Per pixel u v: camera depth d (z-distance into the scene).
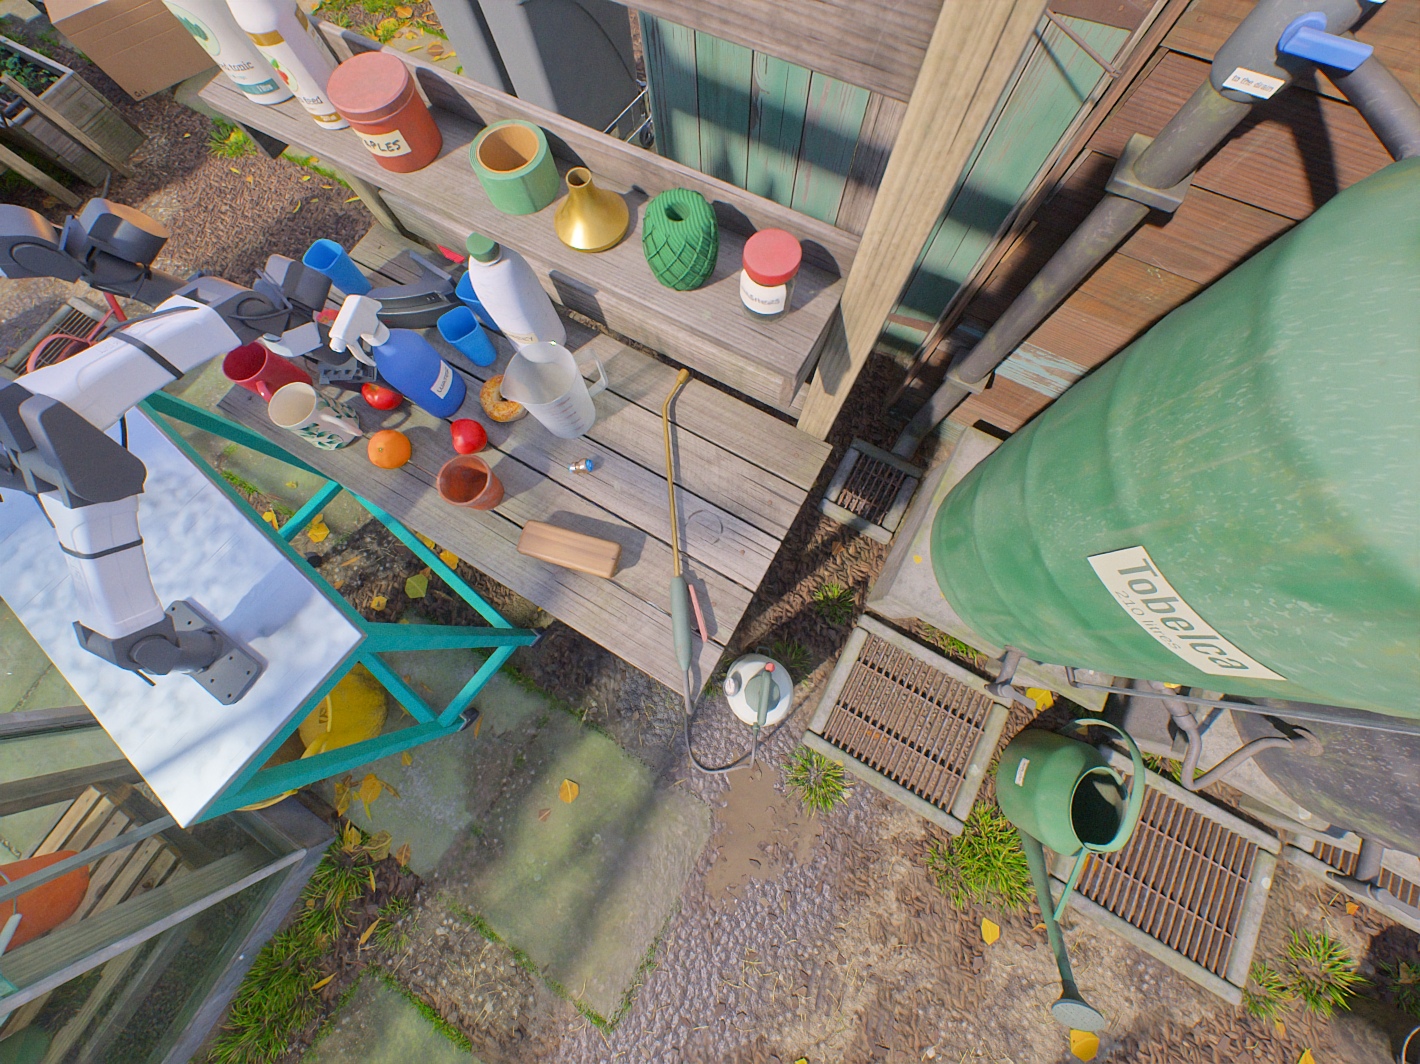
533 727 1.501
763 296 0.483
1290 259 0.471
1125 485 0.610
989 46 0.291
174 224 2.104
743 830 1.402
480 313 0.885
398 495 0.863
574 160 0.593
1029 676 1.203
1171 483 0.551
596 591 0.802
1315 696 0.569
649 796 1.434
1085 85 0.883
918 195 0.391
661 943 1.338
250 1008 1.346
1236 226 0.764
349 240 2.036
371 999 1.336
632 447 0.866
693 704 0.852
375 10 2.402
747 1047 1.272
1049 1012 1.262
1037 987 1.276
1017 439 0.937
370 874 1.416
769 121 1.136
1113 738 1.415
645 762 1.459
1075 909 1.317
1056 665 1.183
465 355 0.876
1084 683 1.170
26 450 0.519
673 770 1.449
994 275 1.039
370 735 1.458
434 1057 1.297
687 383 0.894
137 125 2.273
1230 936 1.265
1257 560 0.489
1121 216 0.742
